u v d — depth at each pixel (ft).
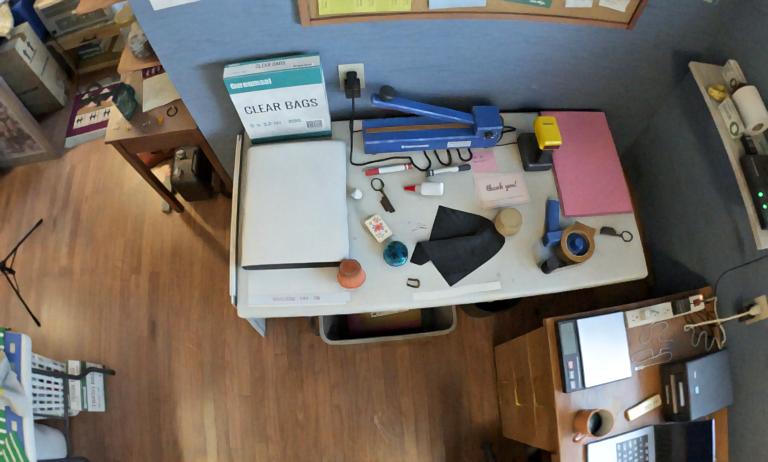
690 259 4.421
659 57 3.897
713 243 3.972
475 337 6.144
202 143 5.056
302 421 5.684
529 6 3.306
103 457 5.261
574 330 3.661
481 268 4.031
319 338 6.139
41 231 6.695
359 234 4.153
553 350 3.702
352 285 3.800
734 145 2.954
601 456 3.246
